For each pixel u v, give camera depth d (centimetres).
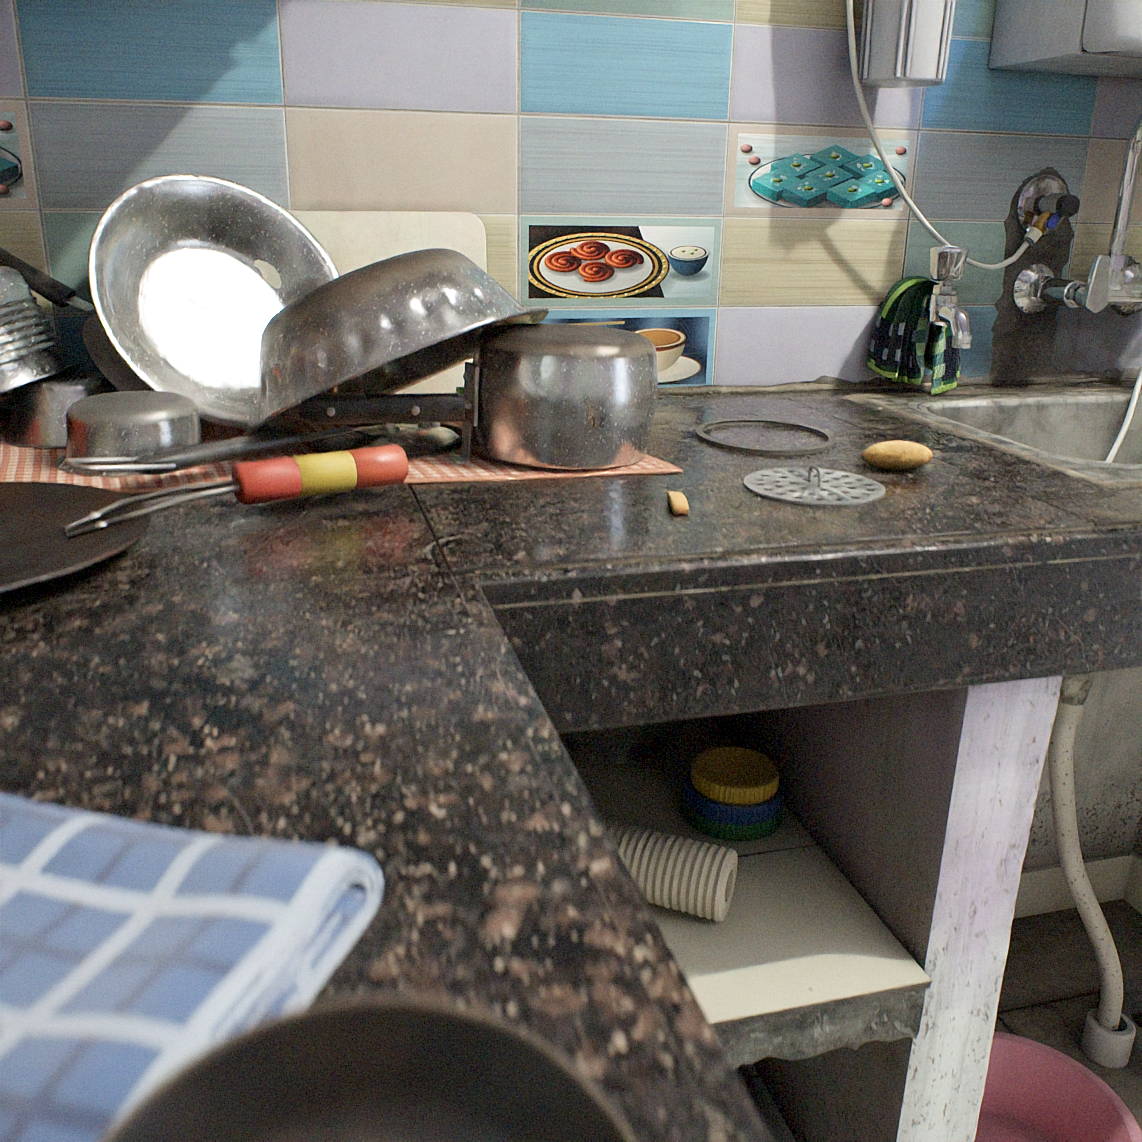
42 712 46.7
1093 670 79.8
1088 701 159.2
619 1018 29.8
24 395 93.3
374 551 68.5
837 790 100.5
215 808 39.7
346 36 104.3
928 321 121.5
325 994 30.5
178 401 88.3
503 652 54.7
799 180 120.8
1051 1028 146.2
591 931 33.4
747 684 72.1
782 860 101.6
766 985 85.3
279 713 47.0
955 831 83.8
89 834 34.4
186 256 102.8
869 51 110.8
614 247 117.8
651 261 119.4
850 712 96.8
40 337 94.3
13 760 42.7
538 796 40.9
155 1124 21.7
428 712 47.3
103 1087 24.3
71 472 85.1
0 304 91.0
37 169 101.3
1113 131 129.0
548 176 113.6
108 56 99.7
